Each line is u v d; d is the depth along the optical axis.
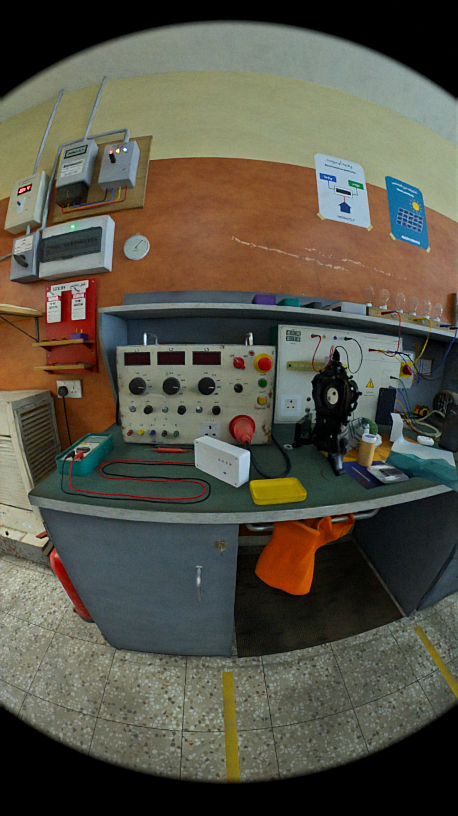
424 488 0.437
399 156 0.795
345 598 0.865
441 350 1.054
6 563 0.857
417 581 0.700
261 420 0.690
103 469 0.533
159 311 0.787
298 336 0.860
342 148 0.799
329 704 0.412
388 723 0.277
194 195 0.859
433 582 0.619
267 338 1.006
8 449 0.790
